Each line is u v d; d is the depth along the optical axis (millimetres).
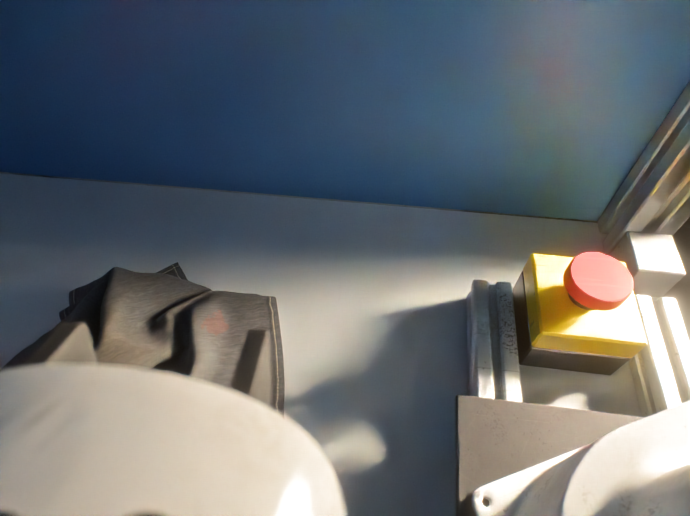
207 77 350
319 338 357
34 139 433
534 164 375
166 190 459
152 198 453
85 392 55
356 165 403
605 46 290
